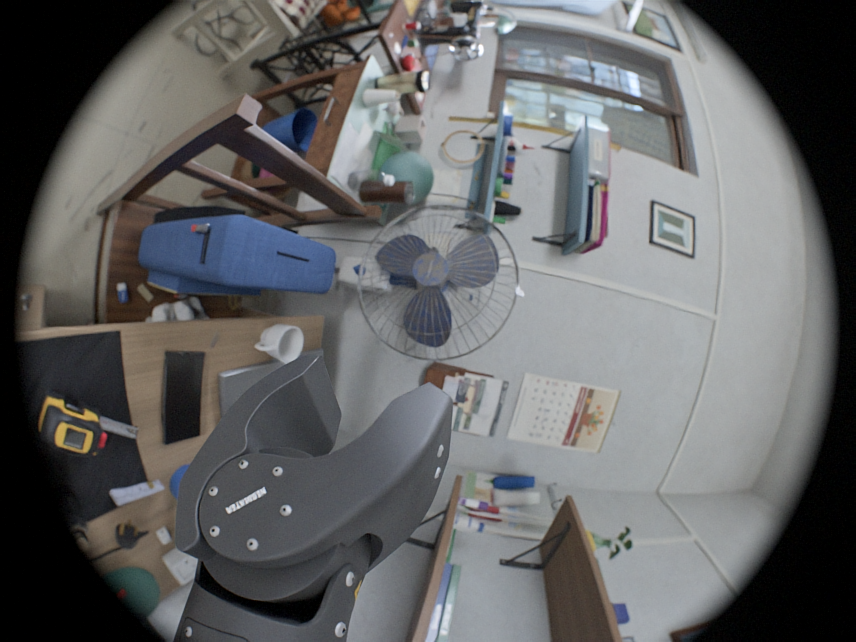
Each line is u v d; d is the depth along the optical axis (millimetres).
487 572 489
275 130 761
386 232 1017
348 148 627
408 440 94
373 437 93
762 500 484
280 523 60
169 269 309
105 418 164
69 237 297
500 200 846
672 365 773
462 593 421
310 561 59
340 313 1084
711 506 599
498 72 913
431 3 623
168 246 298
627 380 827
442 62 905
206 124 187
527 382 914
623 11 595
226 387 375
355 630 291
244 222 283
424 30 632
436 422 106
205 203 786
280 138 779
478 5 583
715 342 700
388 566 480
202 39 401
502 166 740
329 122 597
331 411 166
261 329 470
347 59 1020
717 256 683
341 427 1120
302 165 321
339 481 75
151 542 196
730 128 555
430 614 239
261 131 231
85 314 398
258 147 252
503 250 917
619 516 680
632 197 776
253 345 454
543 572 475
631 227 789
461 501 575
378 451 87
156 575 179
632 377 822
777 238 543
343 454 85
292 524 60
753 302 631
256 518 59
